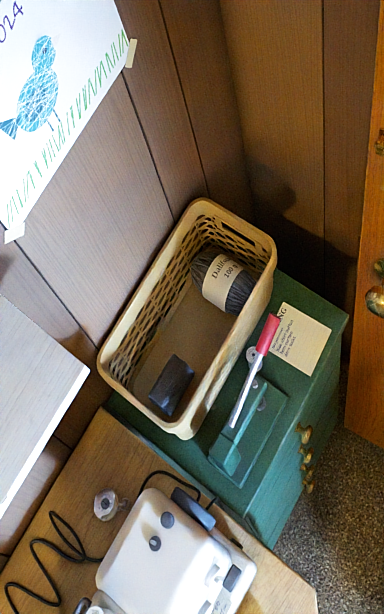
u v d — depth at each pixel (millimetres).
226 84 1150
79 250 964
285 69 1039
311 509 1782
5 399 725
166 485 1140
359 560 1709
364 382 1459
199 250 1320
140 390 1232
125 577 811
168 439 1190
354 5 839
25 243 849
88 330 1081
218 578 902
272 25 979
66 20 748
